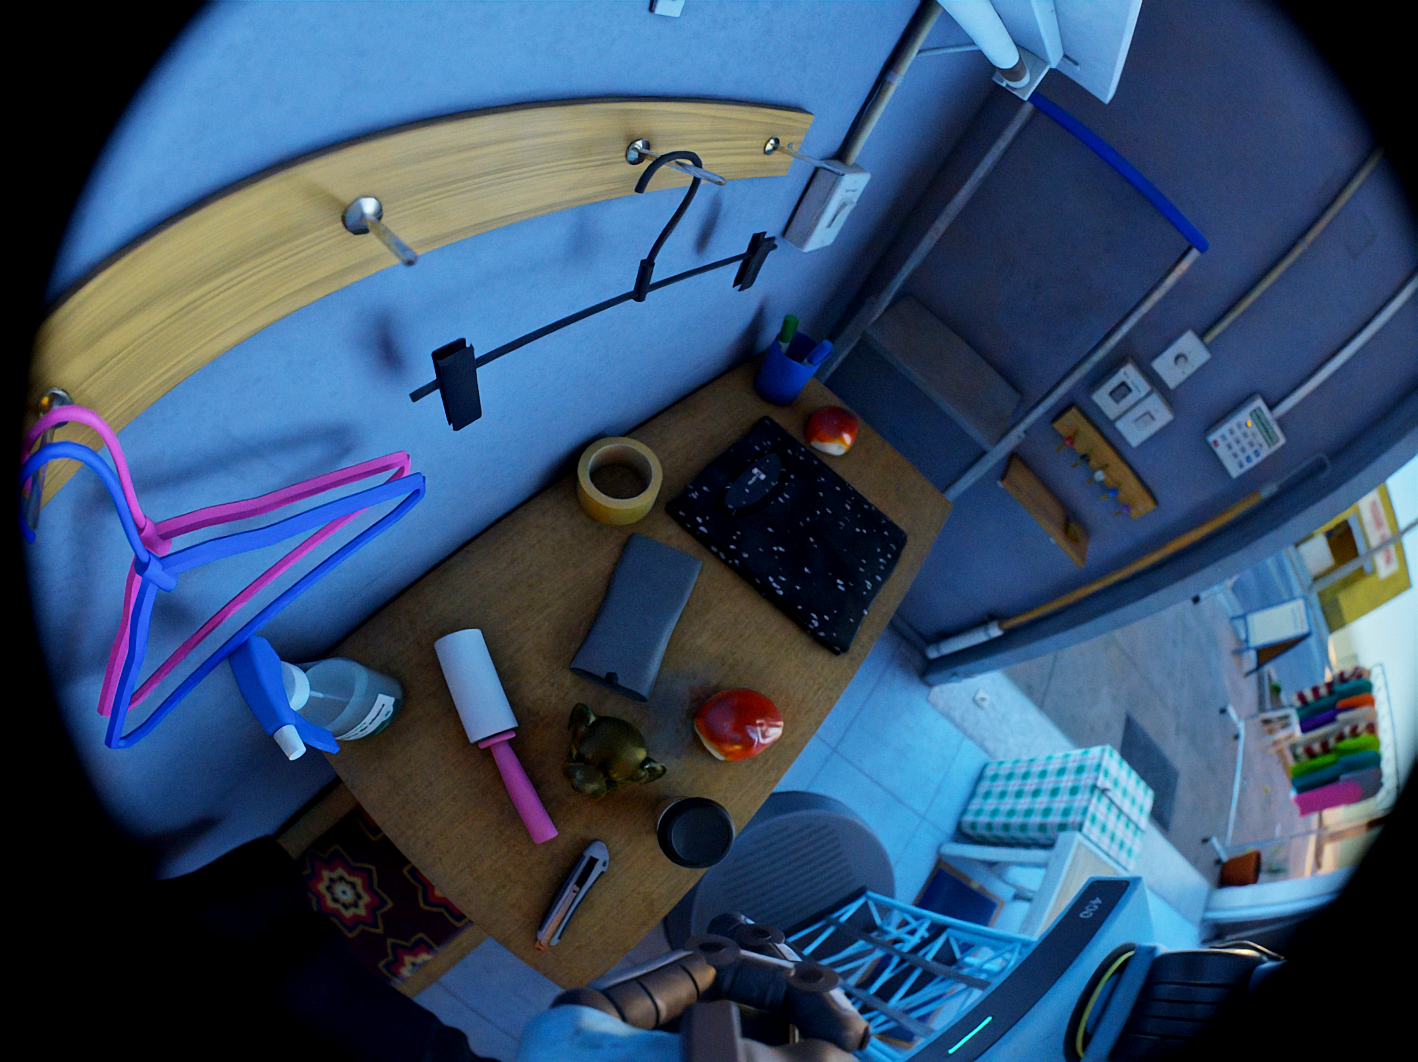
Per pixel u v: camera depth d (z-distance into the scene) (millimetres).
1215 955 108
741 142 303
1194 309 562
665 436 633
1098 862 761
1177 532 782
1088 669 1863
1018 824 1033
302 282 135
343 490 257
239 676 149
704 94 249
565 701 418
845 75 324
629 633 454
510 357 324
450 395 226
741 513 587
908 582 649
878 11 263
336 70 85
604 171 236
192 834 191
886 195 655
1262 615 2629
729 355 704
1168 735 1844
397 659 370
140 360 76
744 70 251
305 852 415
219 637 195
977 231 770
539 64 155
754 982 105
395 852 506
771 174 369
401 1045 142
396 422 266
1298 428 486
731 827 317
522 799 324
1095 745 1631
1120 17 111
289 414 181
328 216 125
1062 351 792
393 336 217
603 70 184
